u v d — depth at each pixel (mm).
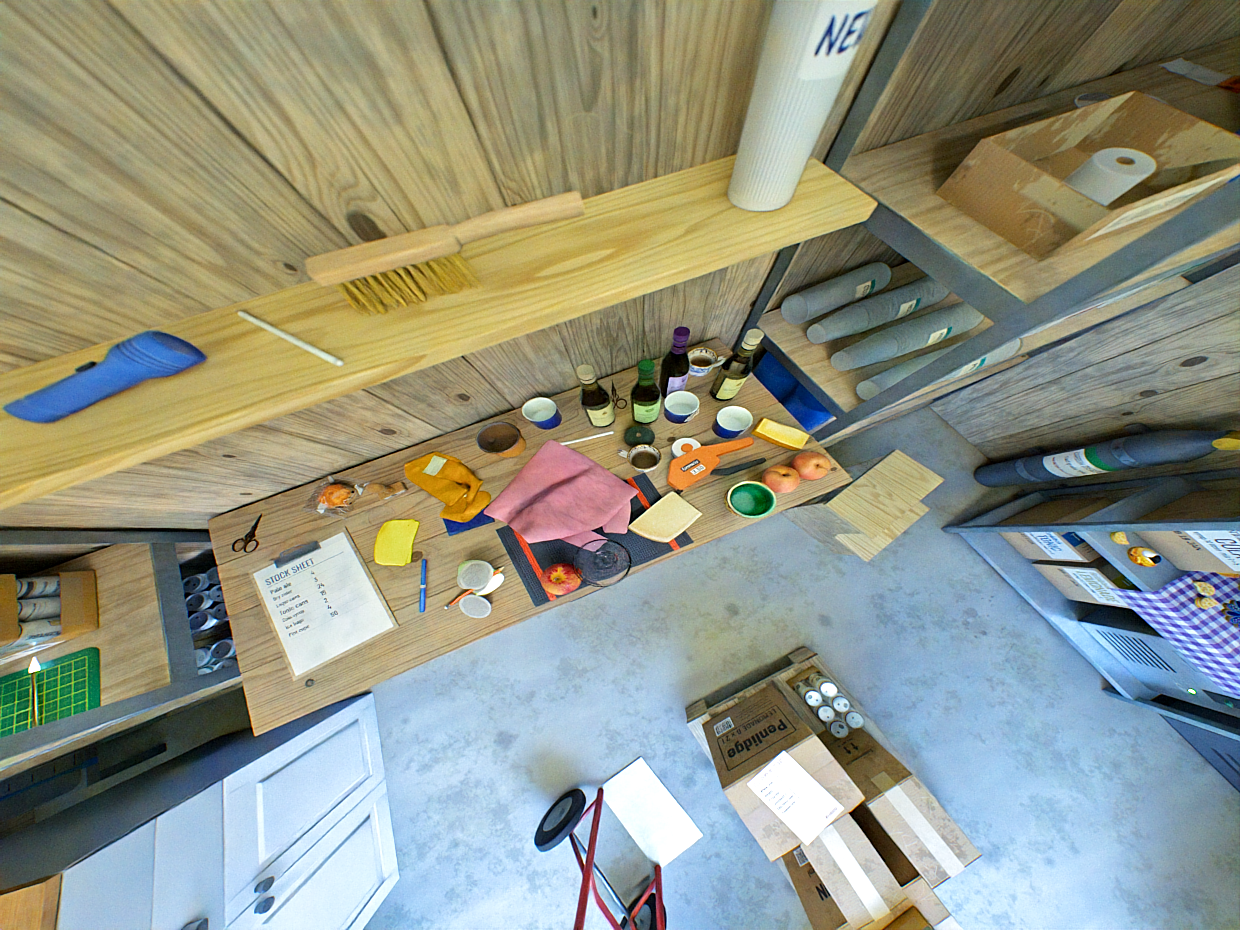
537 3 272
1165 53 592
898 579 1470
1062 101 548
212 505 752
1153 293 869
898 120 508
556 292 381
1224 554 903
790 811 879
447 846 1209
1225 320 896
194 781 925
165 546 740
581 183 415
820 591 1462
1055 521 1250
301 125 284
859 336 850
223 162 286
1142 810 1189
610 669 1384
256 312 384
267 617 696
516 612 689
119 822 793
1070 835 1172
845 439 1700
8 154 243
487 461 804
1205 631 944
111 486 582
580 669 1387
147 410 343
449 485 782
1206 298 901
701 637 1414
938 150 515
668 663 1385
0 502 325
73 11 206
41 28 207
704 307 775
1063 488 1403
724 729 1130
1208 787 1205
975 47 448
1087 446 1213
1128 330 1044
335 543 743
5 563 663
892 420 1728
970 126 533
